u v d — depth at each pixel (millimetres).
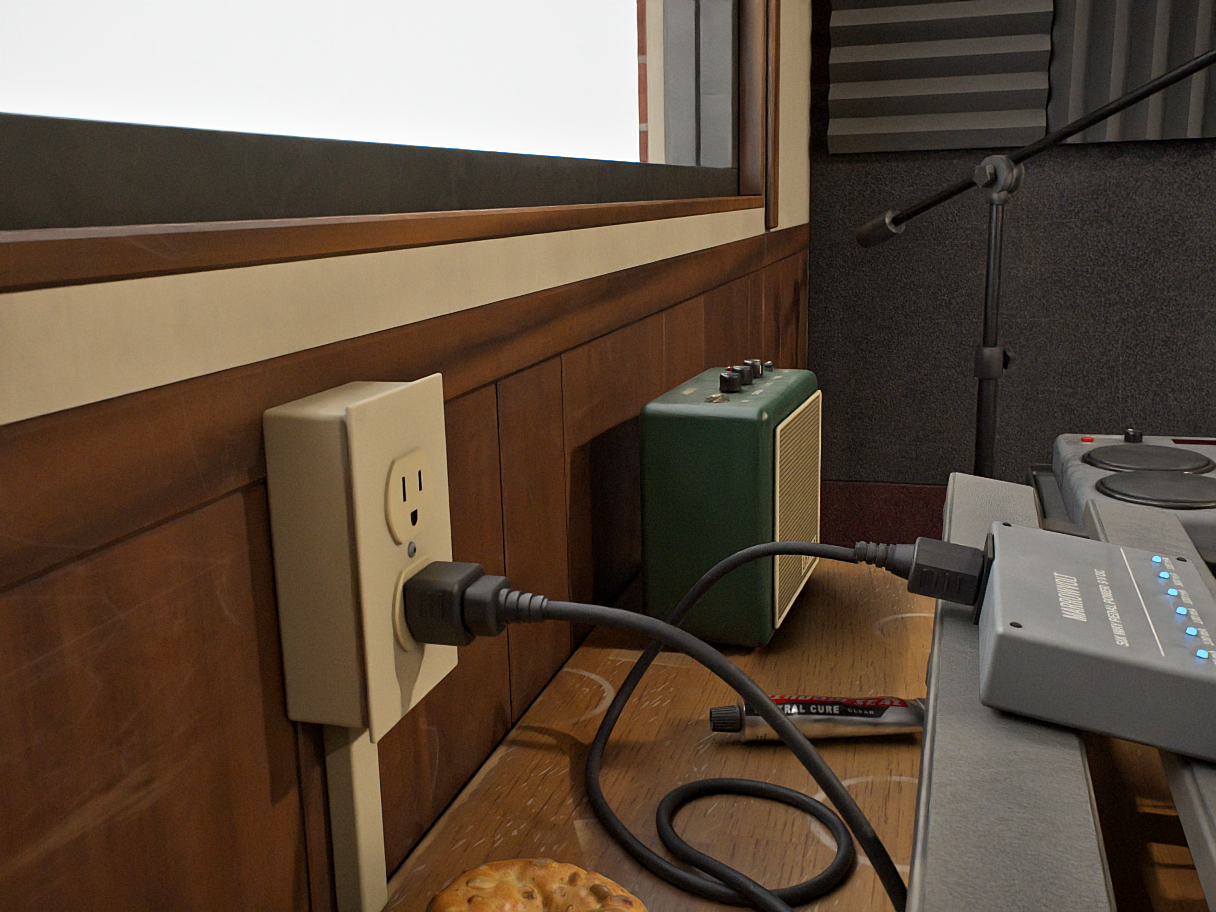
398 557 402
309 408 380
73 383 301
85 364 304
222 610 366
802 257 1751
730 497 676
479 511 565
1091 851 356
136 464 322
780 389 722
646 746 586
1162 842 492
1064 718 425
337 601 386
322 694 396
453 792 548
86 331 304
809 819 515
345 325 433
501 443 591
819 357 1850
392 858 489
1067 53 1629
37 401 289
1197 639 441
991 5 1653
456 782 551
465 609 398
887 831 504
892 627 736
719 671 383
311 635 392
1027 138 1677
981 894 327
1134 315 1711
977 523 683
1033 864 345
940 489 1843
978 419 1539
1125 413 1744
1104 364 1737
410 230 483
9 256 280
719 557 687
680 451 681
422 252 494
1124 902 452
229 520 368
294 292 399
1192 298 1686
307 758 419
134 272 322
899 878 376
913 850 357
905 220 1638
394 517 393
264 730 392
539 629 657
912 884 333
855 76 1725
